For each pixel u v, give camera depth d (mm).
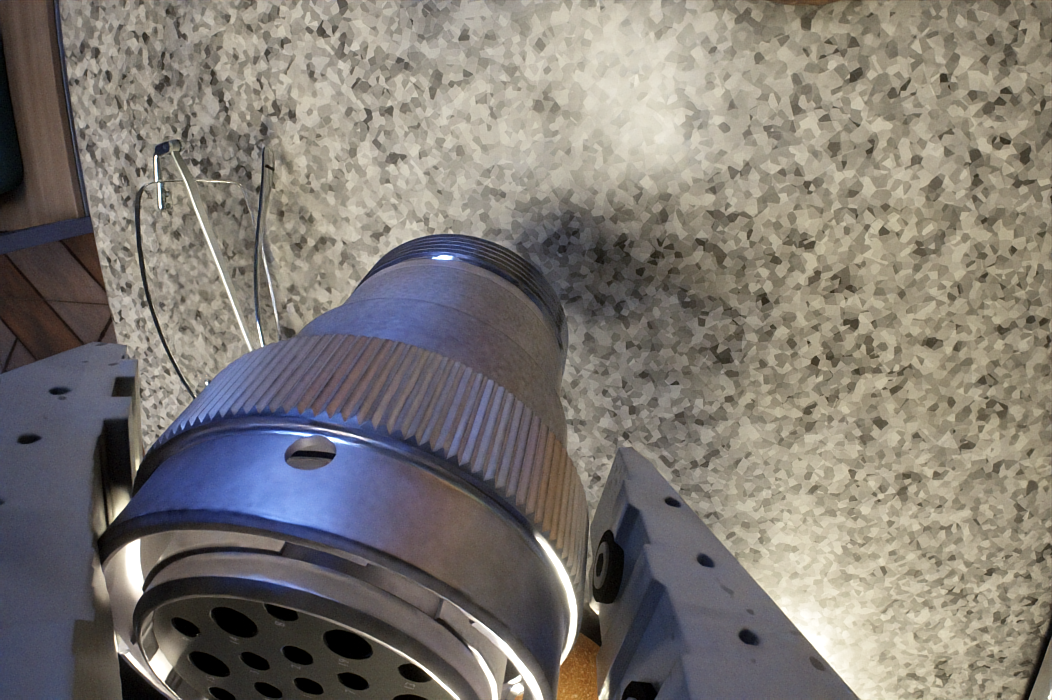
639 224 141
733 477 157
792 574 162
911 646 161
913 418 141
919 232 127
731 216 136
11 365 1475
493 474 51
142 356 192
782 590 165
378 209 155
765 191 132
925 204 125
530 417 60
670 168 136
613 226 143
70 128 1006
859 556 156
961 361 134
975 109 117
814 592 163
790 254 136
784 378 145
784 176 131
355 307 72
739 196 134
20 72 973
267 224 164
